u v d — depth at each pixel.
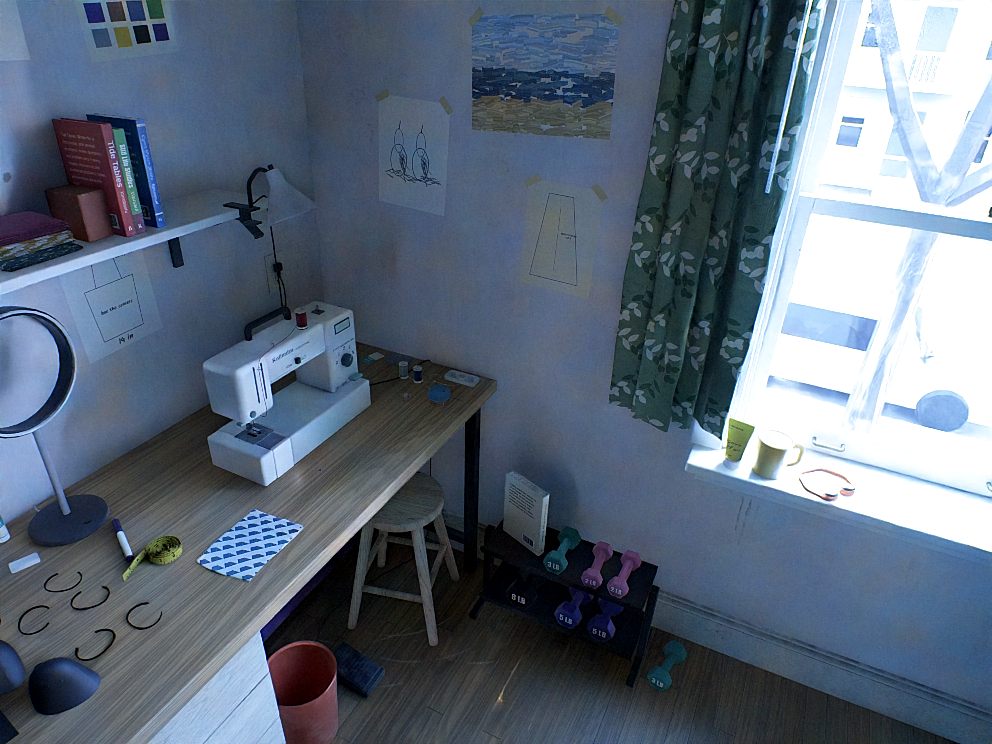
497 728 1.737
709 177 1.318
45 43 1.181
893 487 1.561
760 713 1.793
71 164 1.237
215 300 1.706
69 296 1.344
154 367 1.582
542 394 1.879
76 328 1.376
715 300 1.445
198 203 1.481
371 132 1.765
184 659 1.056
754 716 1.785
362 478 1.487
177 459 1.525
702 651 1.971
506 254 1.736
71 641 1.075
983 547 1.383
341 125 1.799
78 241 1.225
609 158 1.504
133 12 1.314
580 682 1.868
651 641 1.999
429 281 1.891
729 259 1.447
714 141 1.292
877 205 1.386
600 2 1.370
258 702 1.268
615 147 1.487
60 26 1.197
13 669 0.993
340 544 1.334
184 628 1.109
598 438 1.855
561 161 1.559
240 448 1.432
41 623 1.104
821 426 1.661
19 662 1.008
